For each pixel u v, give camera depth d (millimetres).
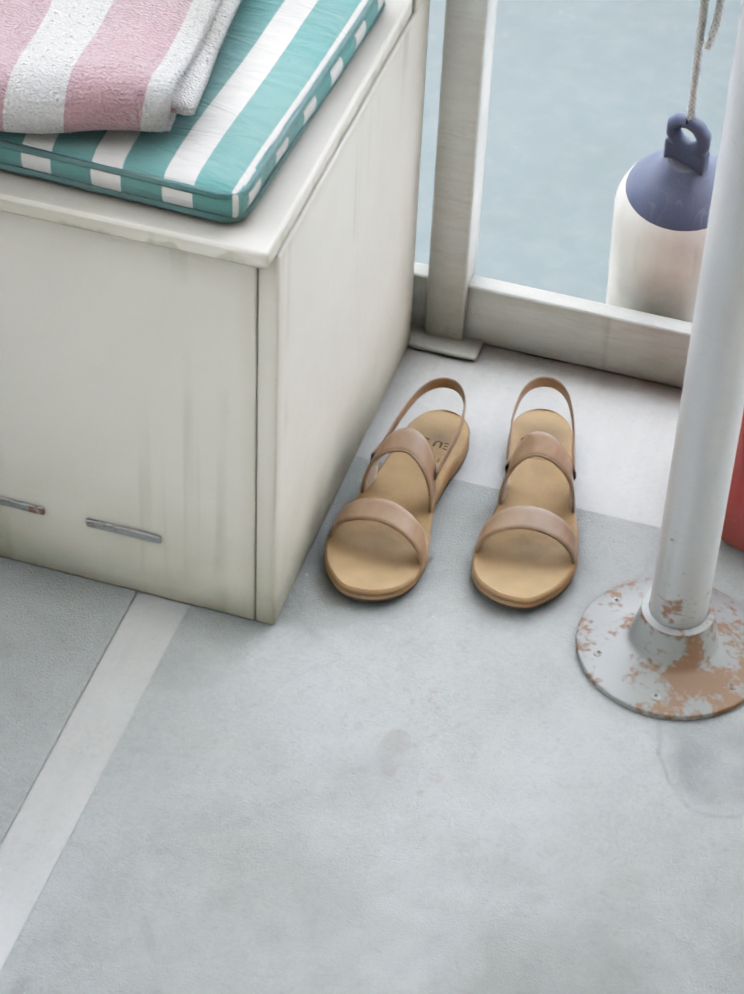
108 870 2090
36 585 2325
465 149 2433
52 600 2312
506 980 2022
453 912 2070
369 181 2255
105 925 2049
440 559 2366
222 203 1996
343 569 2328
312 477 2307
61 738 2194
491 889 2088
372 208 2291
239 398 2129
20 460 2258
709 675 2253
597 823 2142
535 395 2540
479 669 2266
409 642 2288
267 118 2062
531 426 2475
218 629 2292
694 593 2209
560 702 2240
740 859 2118
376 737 2204
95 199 2035
